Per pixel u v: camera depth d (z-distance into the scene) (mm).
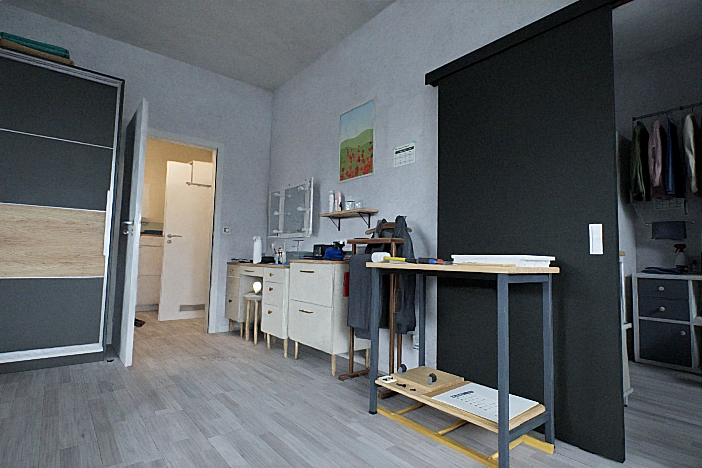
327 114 3500
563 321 1710
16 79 2563
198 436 1664
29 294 2558
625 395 2008
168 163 4655
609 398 1552
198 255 4811
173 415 1875
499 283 1436
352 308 2354
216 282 3935
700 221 3140
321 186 3500
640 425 1885
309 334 2723
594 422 1588
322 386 2349
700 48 3212
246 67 3911
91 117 2826
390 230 2570
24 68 2592
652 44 3339
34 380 2337
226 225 4045
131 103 3519
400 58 2772
